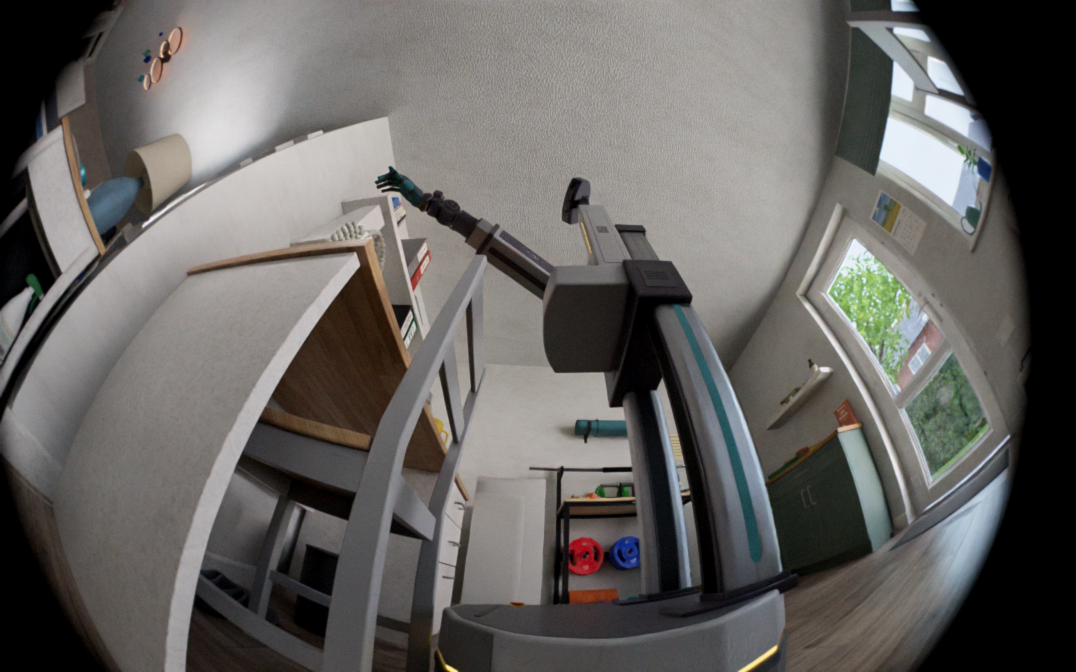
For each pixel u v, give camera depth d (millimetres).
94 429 145
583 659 176
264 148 1504
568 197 1215
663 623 216
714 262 1974
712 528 313
